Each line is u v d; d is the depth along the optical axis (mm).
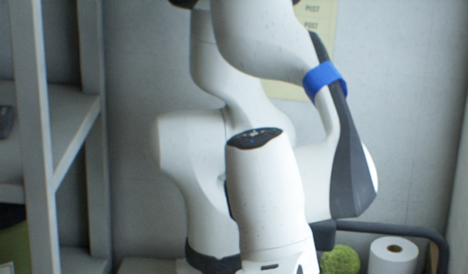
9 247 1707
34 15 1366
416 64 1818
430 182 1940
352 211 1248
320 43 1307
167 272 1985
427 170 1927
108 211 1955
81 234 2018
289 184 1162
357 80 1836
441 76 1828
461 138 1868
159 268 1995
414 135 1890
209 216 1739
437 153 1908
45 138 1468
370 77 1833
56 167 1563
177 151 1658
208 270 1792
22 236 1722
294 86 1843
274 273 1138
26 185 1499
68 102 1772
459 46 1799
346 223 1637
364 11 1769
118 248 2033
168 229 2008
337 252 1954
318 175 1229
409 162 1919
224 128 1674
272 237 1163
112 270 2040
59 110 1741
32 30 1375
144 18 1785
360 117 1874
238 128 1668
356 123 1880
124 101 1868
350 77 1833
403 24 1780
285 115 1727
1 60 1832
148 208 1984
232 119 1670
